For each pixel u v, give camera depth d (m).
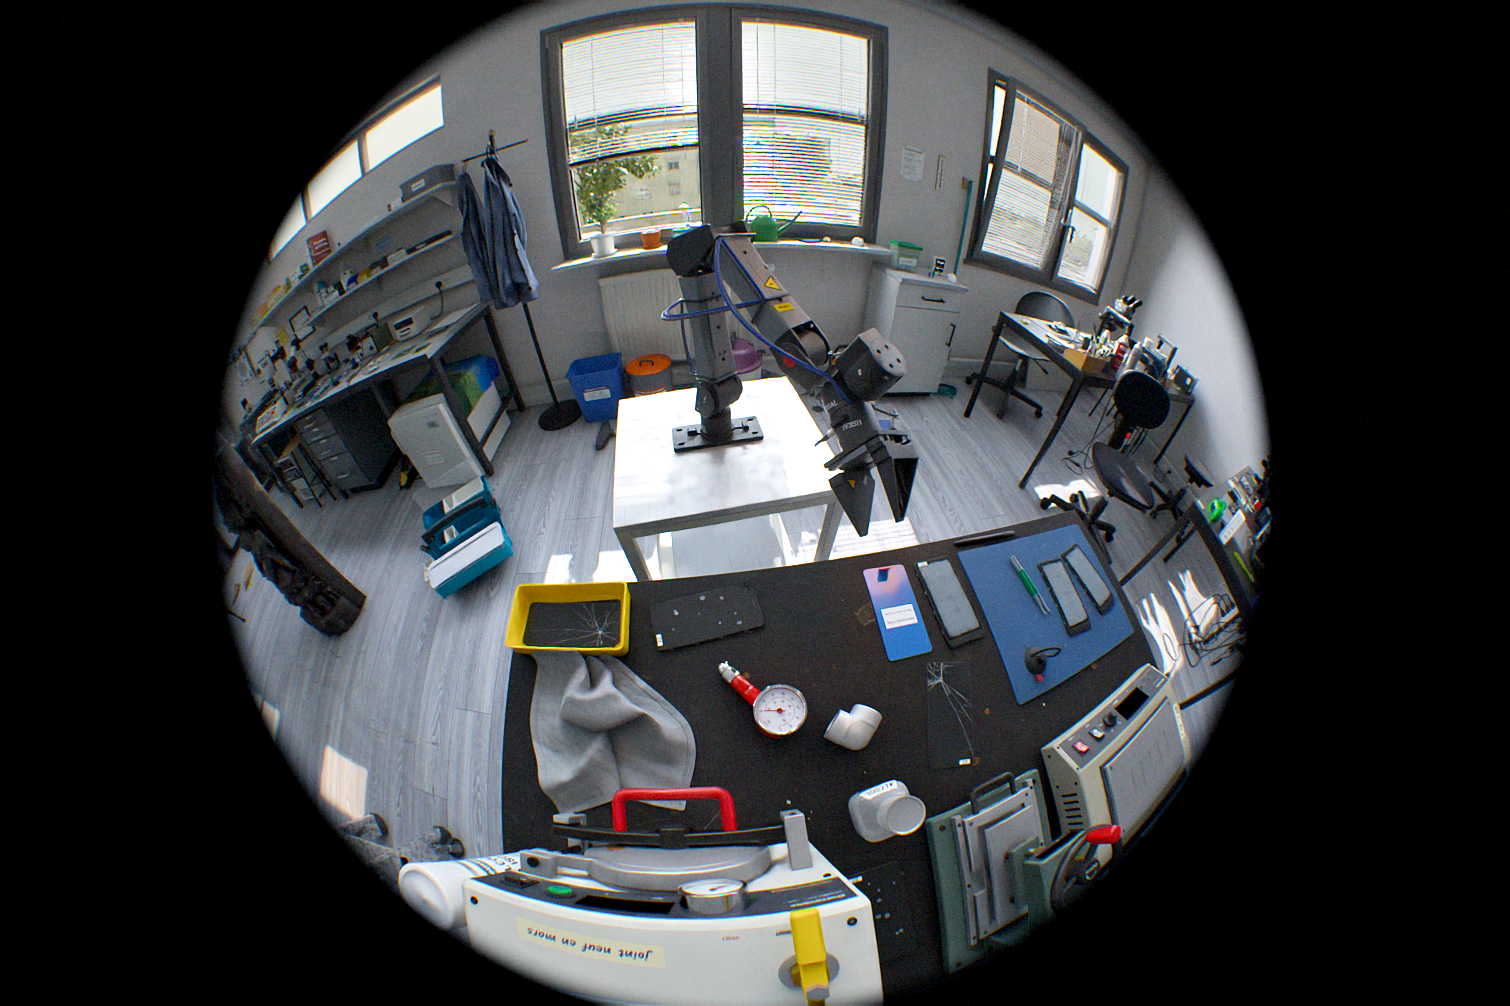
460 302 1.612
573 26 0.610
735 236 0.451
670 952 0.081
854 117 1.194
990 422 2.051
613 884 0.144
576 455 1.840
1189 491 1.450
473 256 1.233
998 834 0.206
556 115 0.999
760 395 0.886
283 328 1.056
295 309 1.038
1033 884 0.116
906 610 0.477
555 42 0.655
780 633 0.465
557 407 2.043
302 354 1.168
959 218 1.612
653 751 0.349
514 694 0.387
